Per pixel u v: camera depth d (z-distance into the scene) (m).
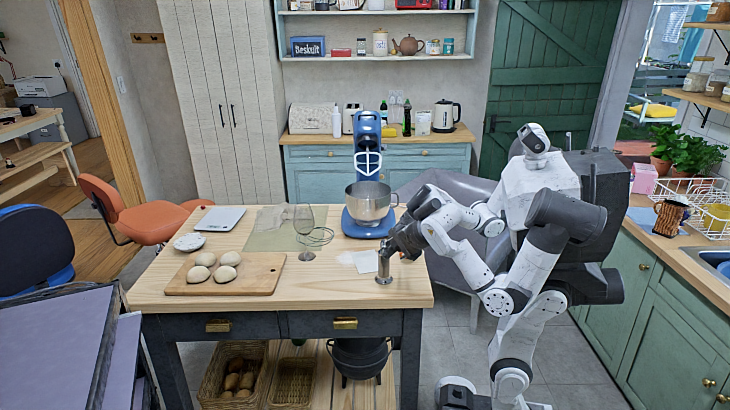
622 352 2.045
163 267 1.612
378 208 1.723
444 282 2.478
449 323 2.612
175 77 2.886
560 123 3.318
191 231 1.859
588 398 2.131
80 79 5.855
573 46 3.068
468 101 3.407
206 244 1.759
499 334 1.515
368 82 3.328
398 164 3.158
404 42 3.034
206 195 3.282
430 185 1.410
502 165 3.475
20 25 5.503
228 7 2.701
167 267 1.612
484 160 3.446
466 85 3.351
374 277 1.540
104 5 2.952
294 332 1.531
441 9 2.953
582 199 1.090
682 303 1.669
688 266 1.595
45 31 5.534
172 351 1.600
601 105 3.308
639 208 2.023
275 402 1.855
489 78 3.161
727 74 2.010
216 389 1.920
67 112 5.727
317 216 1.975
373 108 3.421
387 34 3.026
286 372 1.997
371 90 3.356
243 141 3.092
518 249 1.247
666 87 5.405
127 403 1.003
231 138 3.081
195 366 2.330
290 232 1.841
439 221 1.146
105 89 2.940
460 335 2.520
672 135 2.242
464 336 2.512
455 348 2.427
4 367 0.993
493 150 3.411
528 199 1.115
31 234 2.087
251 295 1.448
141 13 3.094
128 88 3.210
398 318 1.509
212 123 3.029
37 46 5.613
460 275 2.390
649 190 2.147
